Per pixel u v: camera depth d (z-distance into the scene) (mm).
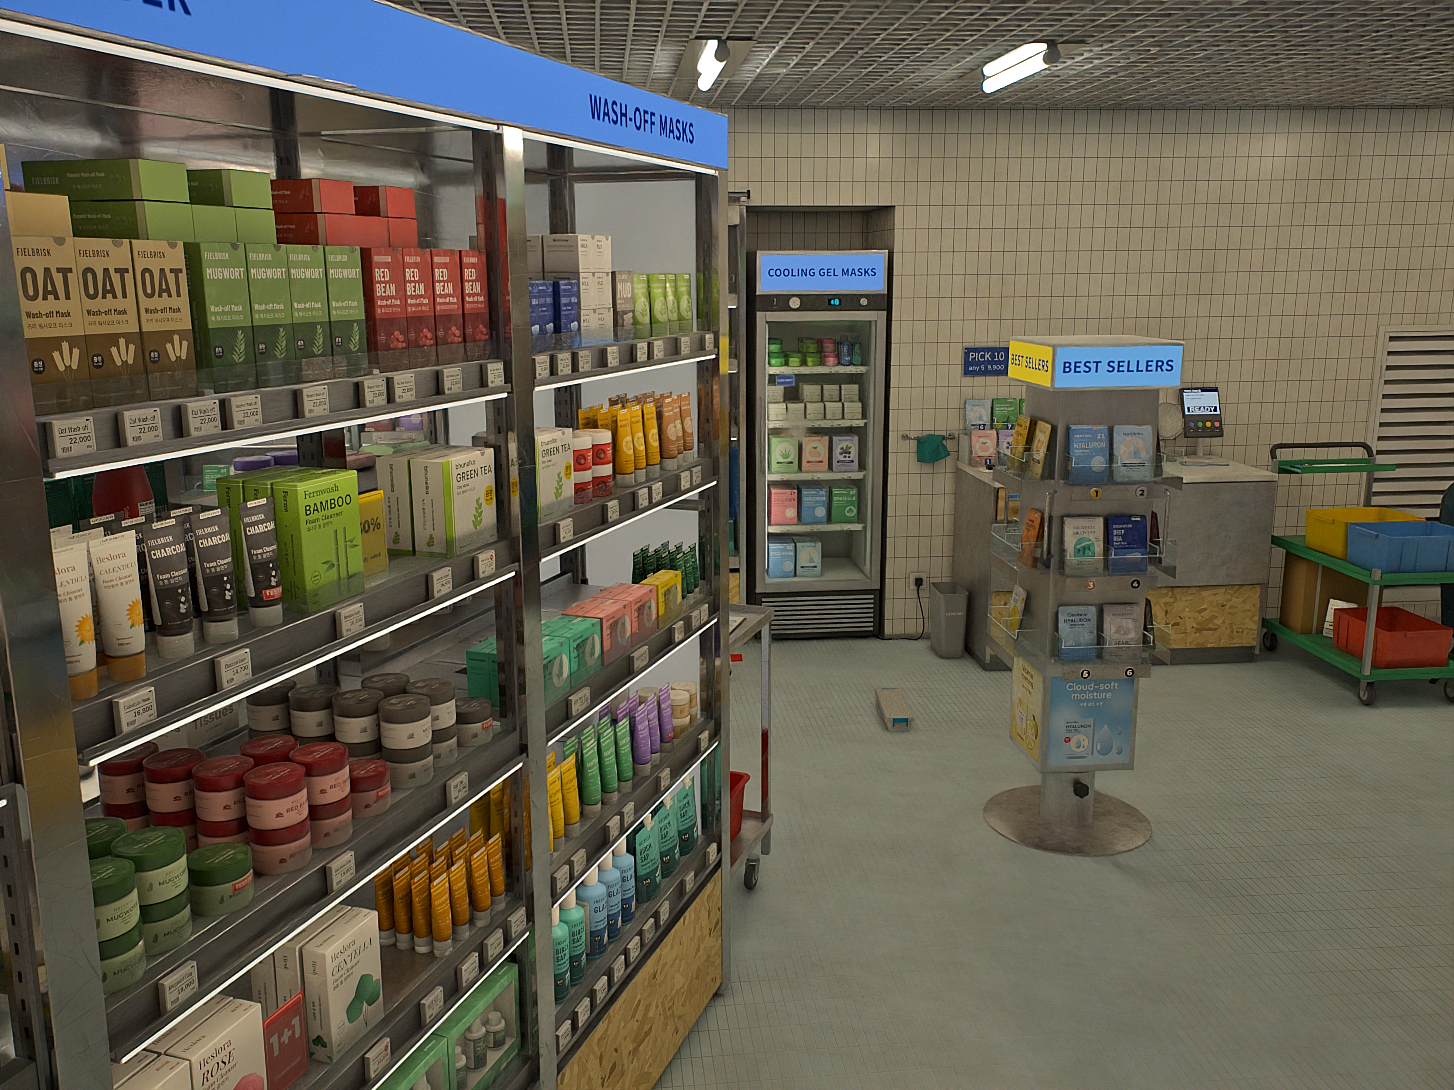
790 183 5701
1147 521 3834
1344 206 5997
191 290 1384
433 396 1762
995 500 5526
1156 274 5971
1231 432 6180
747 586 6460
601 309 2329
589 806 2468
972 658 5916
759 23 3768
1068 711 3942
